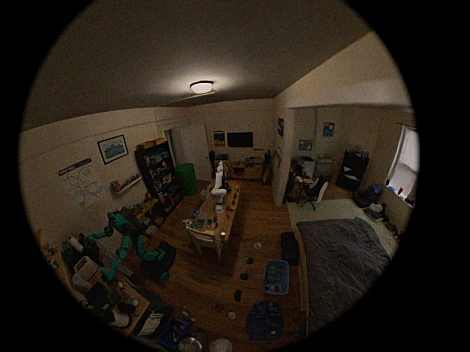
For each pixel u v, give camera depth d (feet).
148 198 7.352
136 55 1.378
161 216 8.519
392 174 3.269
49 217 1.514
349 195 6.918
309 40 1.120
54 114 1.535
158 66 2.088
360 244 2.151
